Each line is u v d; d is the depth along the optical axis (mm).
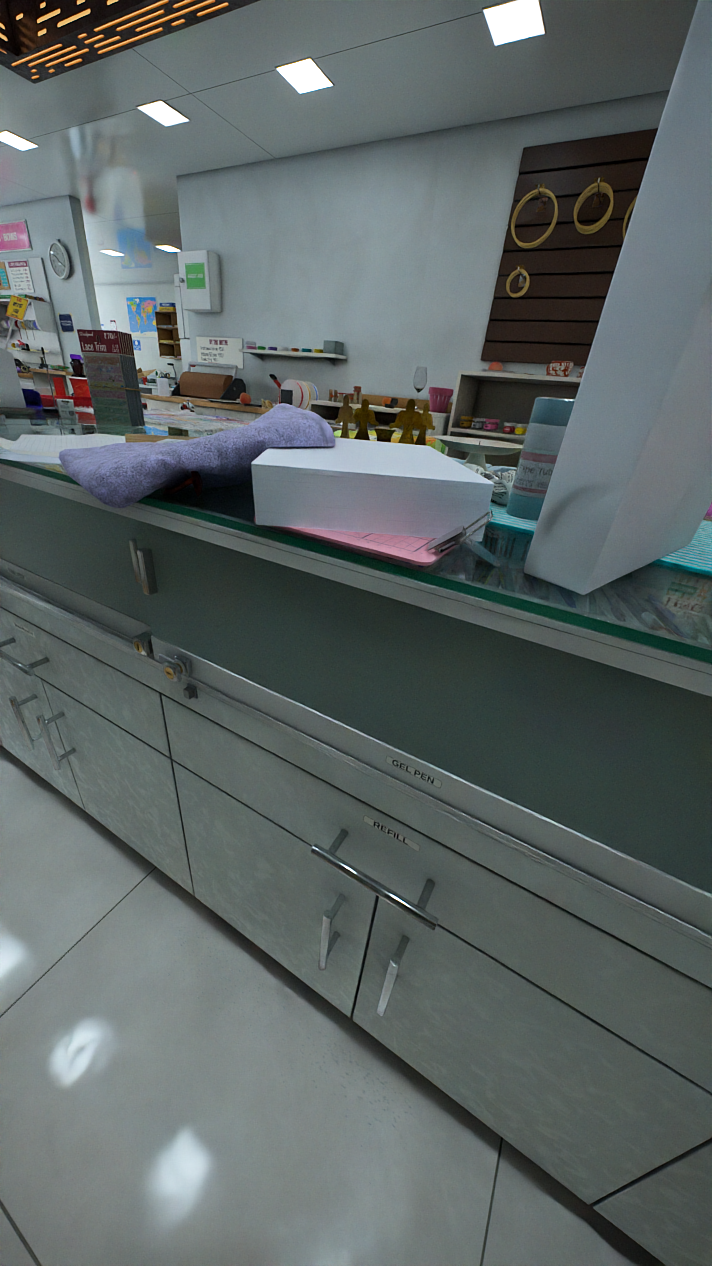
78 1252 544
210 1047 722
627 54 1660
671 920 331
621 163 1948
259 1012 768
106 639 612
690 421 279
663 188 215
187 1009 763
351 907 565
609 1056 428
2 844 994
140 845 894
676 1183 453
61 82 2151
